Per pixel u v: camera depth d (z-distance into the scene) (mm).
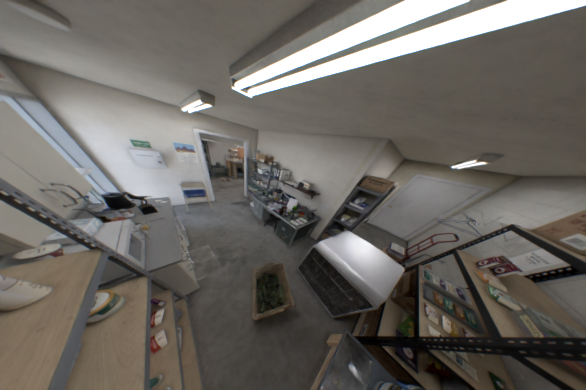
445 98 452
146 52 547
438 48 285
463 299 957
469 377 578
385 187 1382
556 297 699
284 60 342
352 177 1536
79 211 1108
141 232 929
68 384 395
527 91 352
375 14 216
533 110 422
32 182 503
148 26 395
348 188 1618
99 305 498
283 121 1370
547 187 1323
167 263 838
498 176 1921
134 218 1160
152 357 653
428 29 206
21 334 281
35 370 247
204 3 290
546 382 537
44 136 1290
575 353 350
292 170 2273
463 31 189
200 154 2287
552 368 407
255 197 2410
